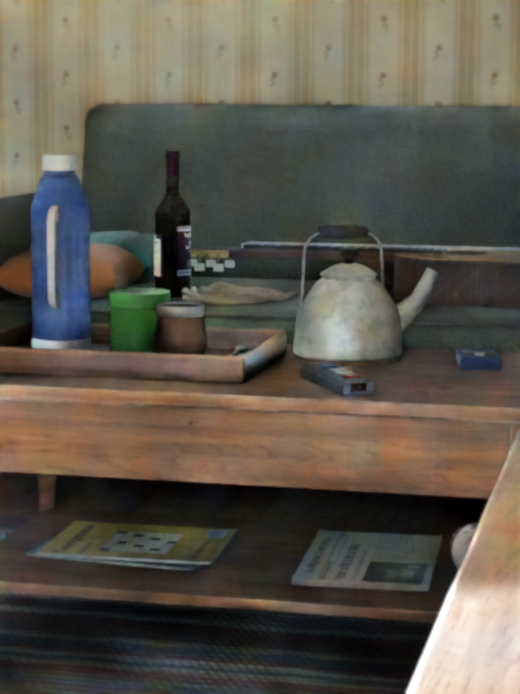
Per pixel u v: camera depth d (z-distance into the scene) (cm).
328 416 241.9
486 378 257.4
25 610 290.3
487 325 332.3
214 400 242.7
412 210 396.1
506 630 84.9
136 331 270.7
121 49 429.2
